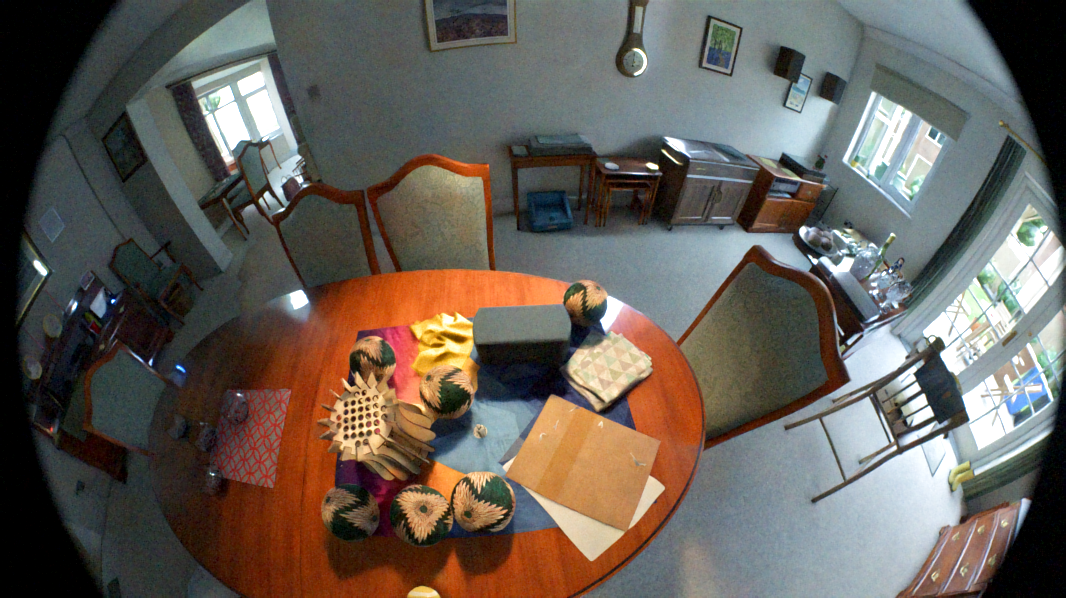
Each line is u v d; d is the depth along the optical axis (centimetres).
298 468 51.1
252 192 222.3
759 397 60.2
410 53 132.5
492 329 64.0
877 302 87.9
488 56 145.2
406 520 38.9
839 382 41.8
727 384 70.8
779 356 56.1
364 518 40.0
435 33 125.0
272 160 404.7
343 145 168.1
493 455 57.8
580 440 59.7
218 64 171.3
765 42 133.2
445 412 55.8
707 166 179.2
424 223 94.8
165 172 114.2
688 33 137.1
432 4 109.5
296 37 96.8
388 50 126.8
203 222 176.6
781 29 120.7
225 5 51.9
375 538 44.2
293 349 72.6
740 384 66.4
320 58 114.9
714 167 180.1
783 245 232.0
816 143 206.0
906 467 87.1
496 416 63.5
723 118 192.2
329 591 34.2
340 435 39.9
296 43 99.9
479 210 97.7
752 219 229.7
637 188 206.8
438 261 104.4
